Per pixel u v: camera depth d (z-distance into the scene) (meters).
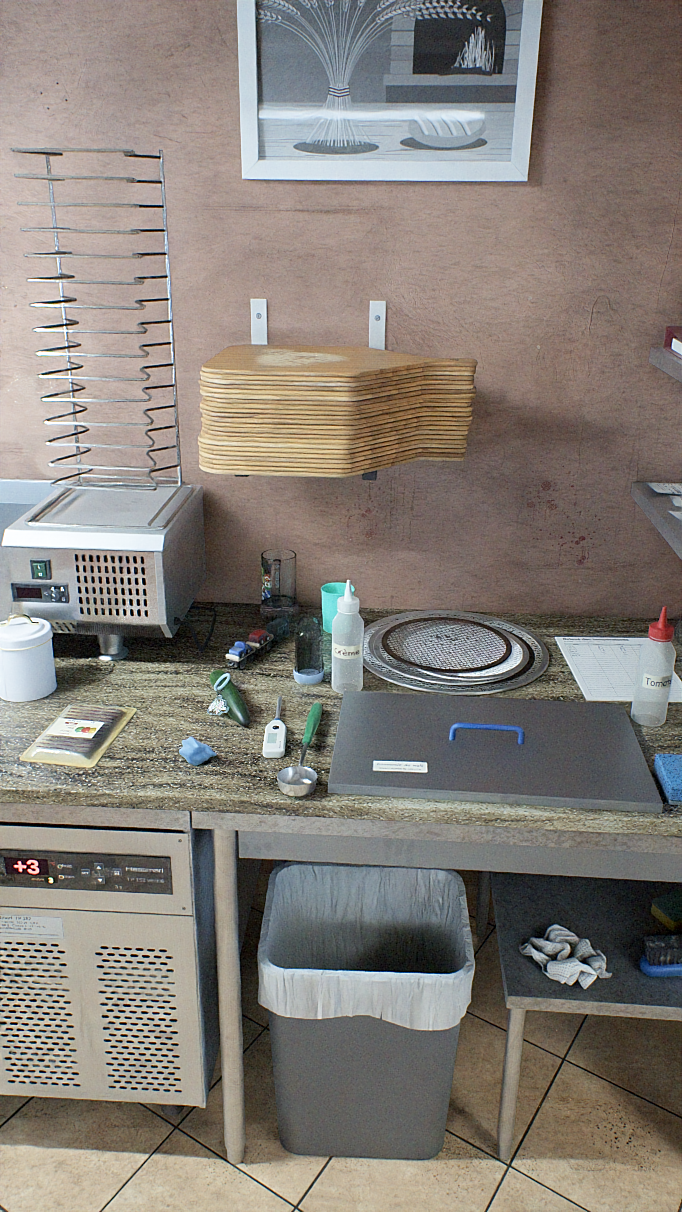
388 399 1.780
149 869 1.629
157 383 2.117
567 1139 1.967
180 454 2.096
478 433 2.109
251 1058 2.139
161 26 1.855
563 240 1.948
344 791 1.549
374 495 2.180
